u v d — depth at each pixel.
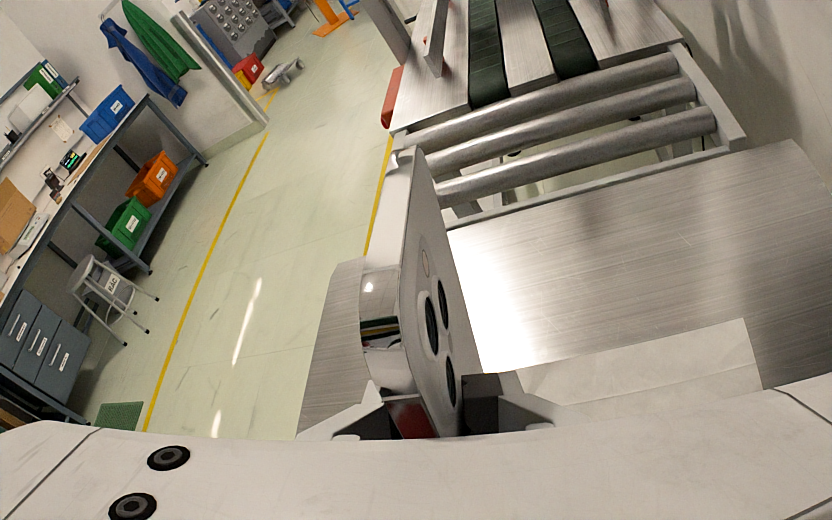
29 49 2.942
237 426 1.787
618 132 0.664
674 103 0.682
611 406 0.437
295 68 4.411
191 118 3.640
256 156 3.396
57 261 3.071
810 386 0.071
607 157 0.678
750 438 0.062
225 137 3.789
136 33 2.867
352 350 0.648
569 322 0.519
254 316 2.177
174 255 3.089
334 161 2.723
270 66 5.003
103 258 3.495
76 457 0.069
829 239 0.402
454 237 0.695
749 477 0.053
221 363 2.085
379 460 0.072
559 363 0.495
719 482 0.054
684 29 1.377
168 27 2.977
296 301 2.091
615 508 0.054
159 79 3.265
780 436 0.060
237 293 2.371
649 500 0.054
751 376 0.378
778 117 0.846
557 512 0.055
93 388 2.609
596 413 0.440
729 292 0.440
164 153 3.594
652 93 0.685
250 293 2.311
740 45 0.922
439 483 0.065
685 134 0.625
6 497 0.053
